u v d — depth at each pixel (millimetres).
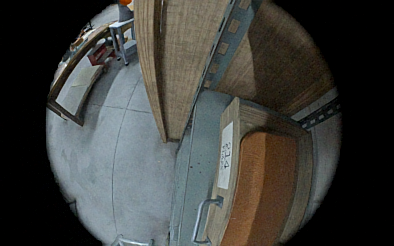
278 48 167
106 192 891
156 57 246
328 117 155
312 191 160
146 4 86
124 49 1236
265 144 211
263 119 211
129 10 637
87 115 1126
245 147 200
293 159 216
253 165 192
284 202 172
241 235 136
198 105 237
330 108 143
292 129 223
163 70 329
